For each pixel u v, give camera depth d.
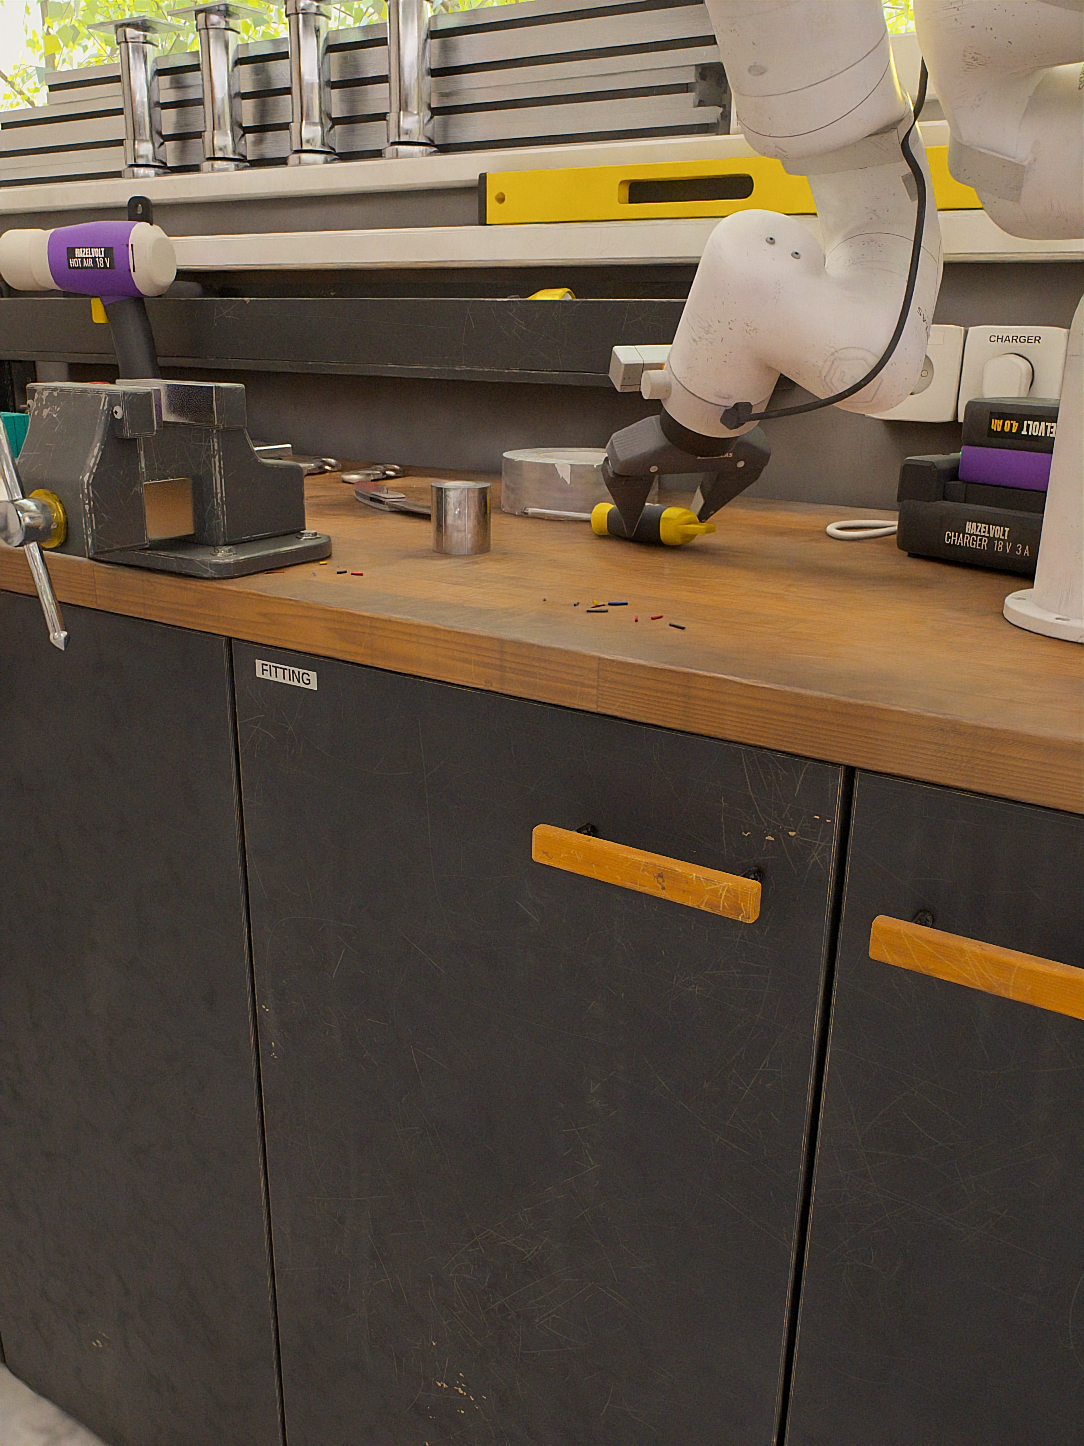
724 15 0.608
